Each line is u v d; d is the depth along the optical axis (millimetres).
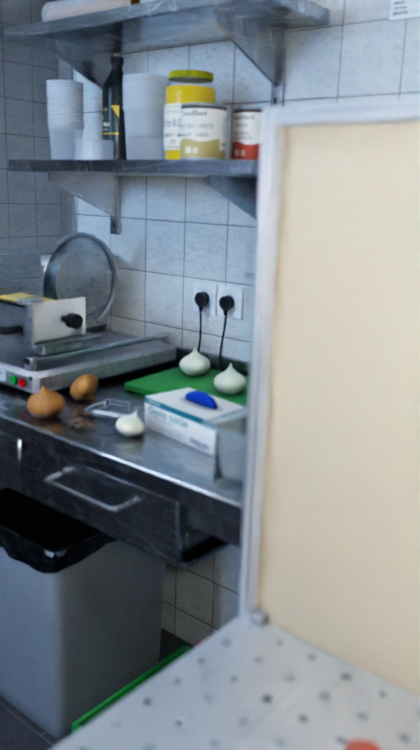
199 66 1820
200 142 1529
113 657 1899
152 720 802
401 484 821
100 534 1748
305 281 857
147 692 847
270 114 830
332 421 866
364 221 794
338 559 896
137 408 1588
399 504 827
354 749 706
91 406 1593
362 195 790
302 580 939
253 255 1814
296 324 876
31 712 1868
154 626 2014
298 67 1642
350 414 848
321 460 886
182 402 1434
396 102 727
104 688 1898
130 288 2121
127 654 1944
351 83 1566
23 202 3241
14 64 3077
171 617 2259
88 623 1789
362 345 822
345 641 911
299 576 941
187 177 1908
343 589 899
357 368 832
